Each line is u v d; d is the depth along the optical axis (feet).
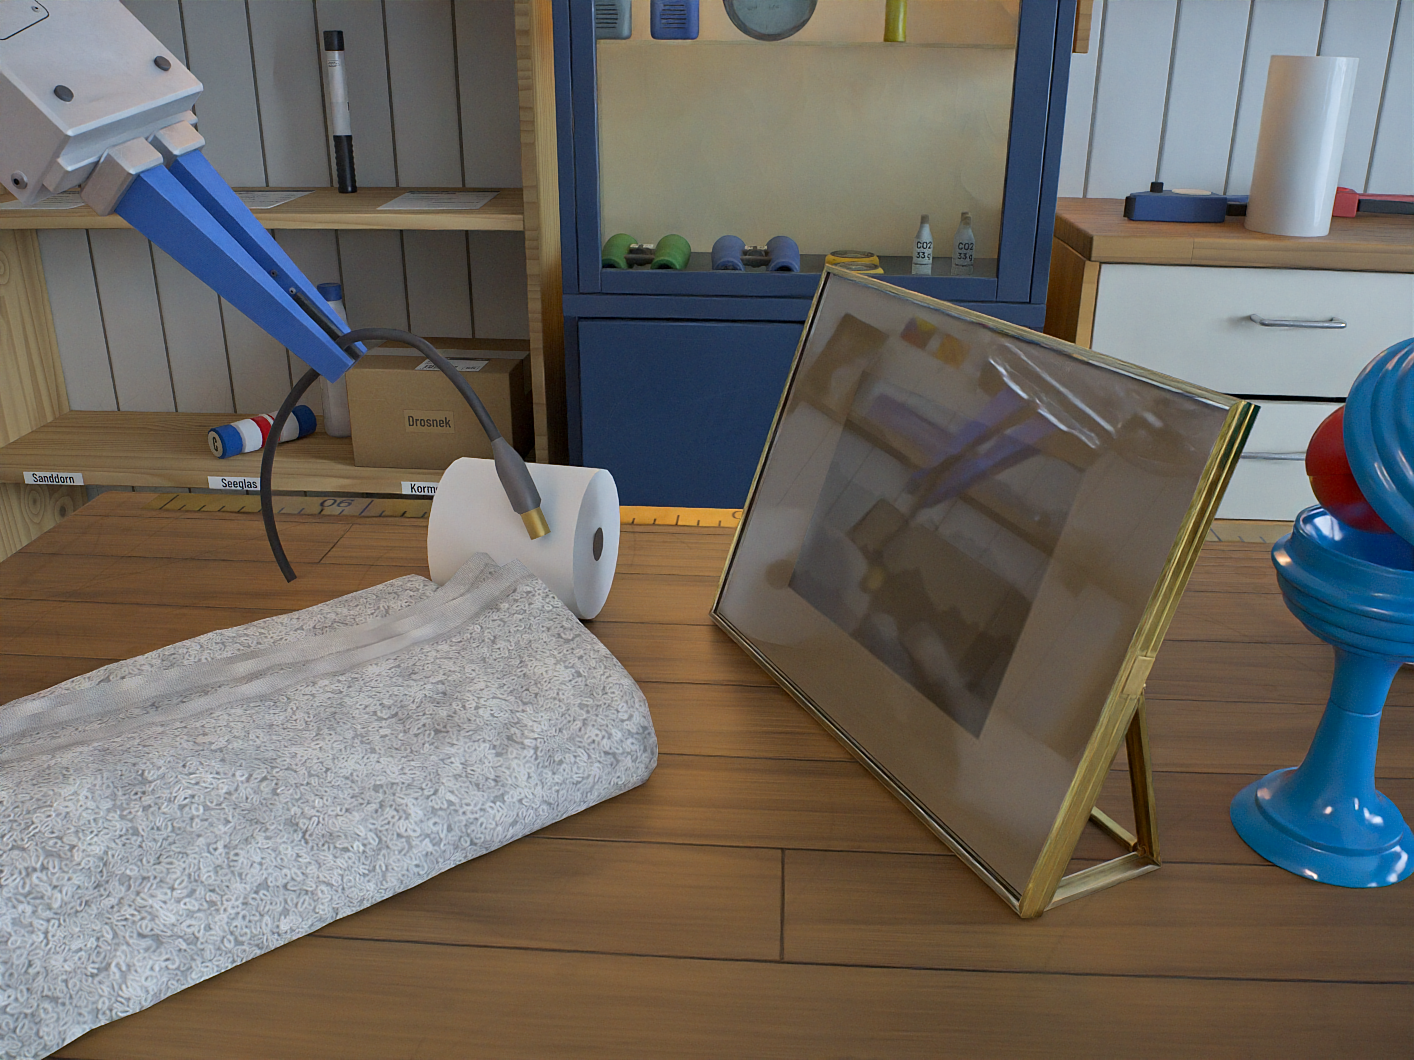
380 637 1.269
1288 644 1.465
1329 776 1.065
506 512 1.432
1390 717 1.304
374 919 0.998
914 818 1.135
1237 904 1.019
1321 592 0.965
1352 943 0.972
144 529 1.784
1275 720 1.299
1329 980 0.933
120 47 1.359
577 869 1.063
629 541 1.754
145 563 1.669
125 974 0.880
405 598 1.410
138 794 0.957
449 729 1.095
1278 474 5.423
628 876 1.054
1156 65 5.986
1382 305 5.100
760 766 1.216
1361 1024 0.889
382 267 6.642
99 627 1.486
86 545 1.726
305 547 1.726
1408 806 1.149
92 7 1.360
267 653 1.260
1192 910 1.012
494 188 6.375
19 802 0.931
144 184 1.318
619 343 5.401
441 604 1.353
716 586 1.613
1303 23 5.859
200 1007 0.901
